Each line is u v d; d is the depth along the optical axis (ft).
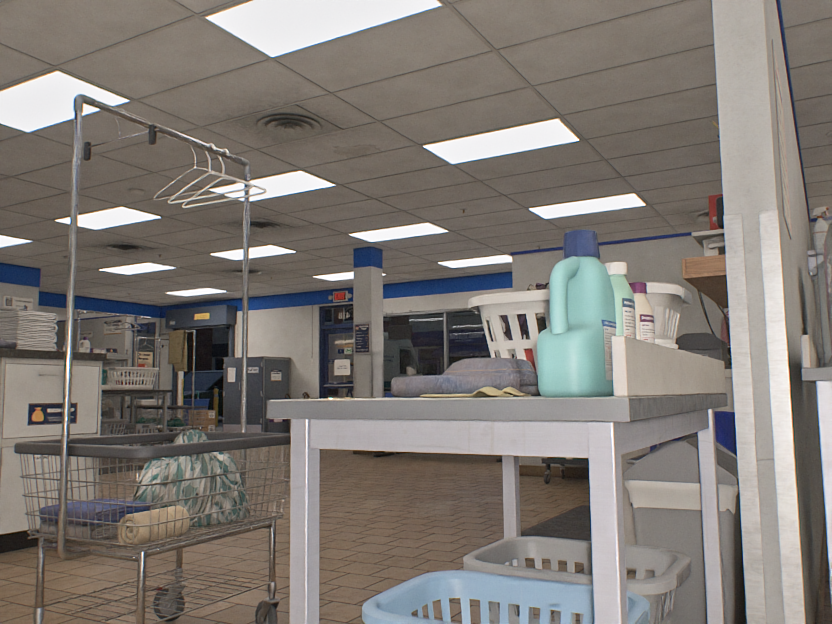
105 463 29.586
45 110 17.217
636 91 16.545
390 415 3.649
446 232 30.792
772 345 5.862
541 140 19.631
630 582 4.683
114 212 26.780
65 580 10.696
